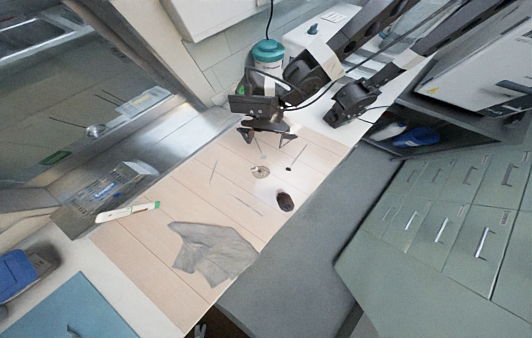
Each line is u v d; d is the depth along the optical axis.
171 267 0.325
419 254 0.633
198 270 0.315
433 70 0.735
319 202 1.194
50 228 0.361
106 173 0.363
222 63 0.393
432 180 0.848
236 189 0.395
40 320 0.291
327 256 1.043
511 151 0.676
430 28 0.588
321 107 0.511
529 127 0.698
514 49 0.434
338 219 1.141
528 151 0.625
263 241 0.345
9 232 0.315
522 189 0.546
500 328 0.372
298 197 0.385
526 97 0.545
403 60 0.238
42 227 0.362
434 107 0.723
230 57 0.397
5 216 0.296
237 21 0.307
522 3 0.521
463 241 0.557
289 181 0.403
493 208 0.566
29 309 0.300
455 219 0.633
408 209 0.851
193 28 0.258
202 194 0.390
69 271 0.325
